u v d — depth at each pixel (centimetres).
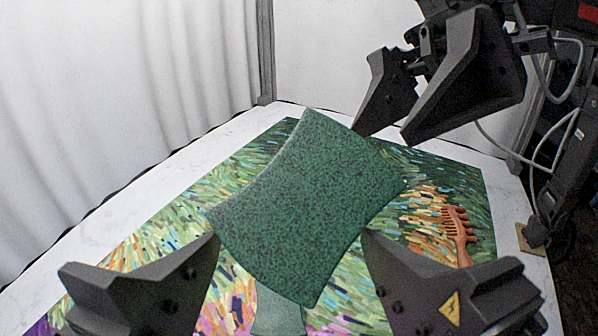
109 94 38.7
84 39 28.1
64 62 25.9
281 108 85.5
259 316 23.6
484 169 52.2
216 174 51.9
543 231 25.0
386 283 8.8
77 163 34.4
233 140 65.4
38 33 18.4
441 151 60.2
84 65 30.3
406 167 53.7
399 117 16.2
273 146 62.1
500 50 7.6
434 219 39.1
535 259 25.9
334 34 68.2
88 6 25.6
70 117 31.2
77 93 30.9
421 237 35.9
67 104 29.8
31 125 22.5
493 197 42.5
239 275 31.2
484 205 40.6
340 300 27.8
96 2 26.8
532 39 5.9
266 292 26.5
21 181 22.0
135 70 41.7
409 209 41.9
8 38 13.5
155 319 5.5
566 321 49.7
